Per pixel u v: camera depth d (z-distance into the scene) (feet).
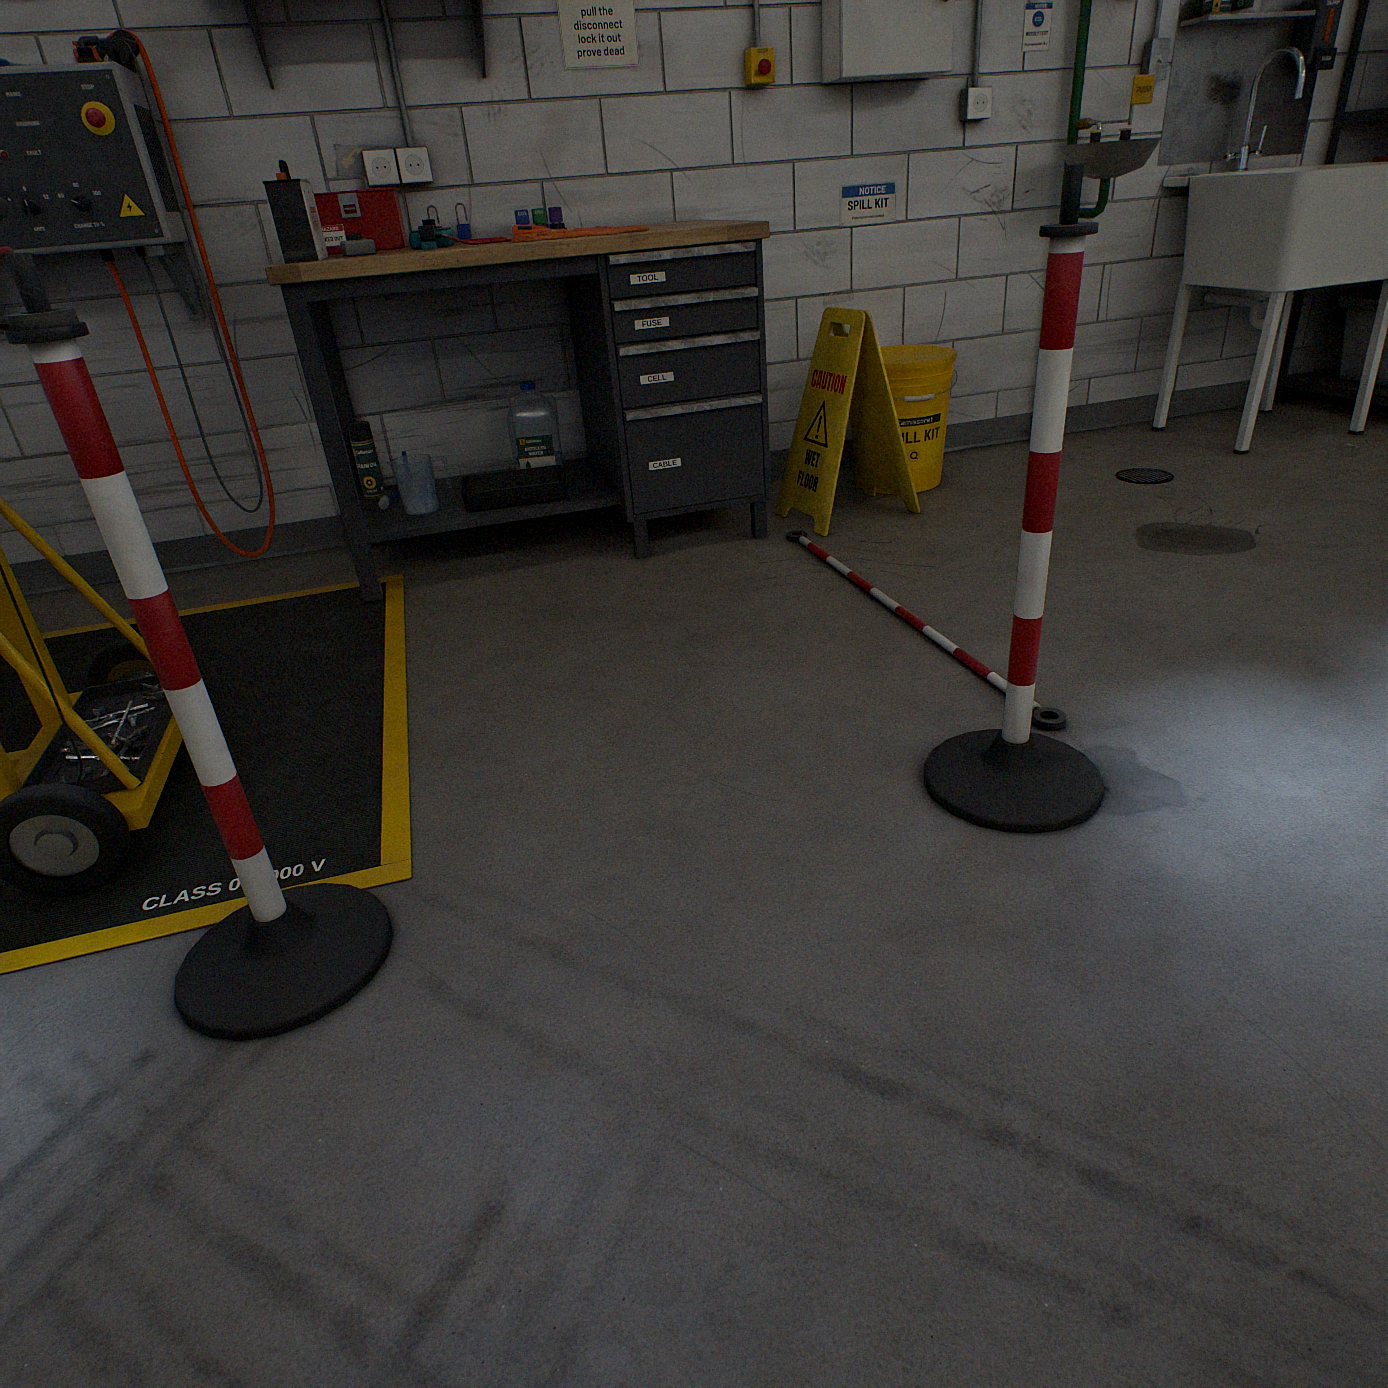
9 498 8.949
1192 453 10.767
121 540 3.396
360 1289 3.071
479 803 5.515
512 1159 3.448
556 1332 2.911
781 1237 3.122
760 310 8.215
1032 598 4.712
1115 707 5.955
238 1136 3.620
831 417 8.989
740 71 9.113
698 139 9.271
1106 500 9.524
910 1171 3.295
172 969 4.464
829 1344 2.826
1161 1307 2.850
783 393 10.674
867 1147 3.388
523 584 8.617
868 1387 2.718
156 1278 3.152
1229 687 6.072
